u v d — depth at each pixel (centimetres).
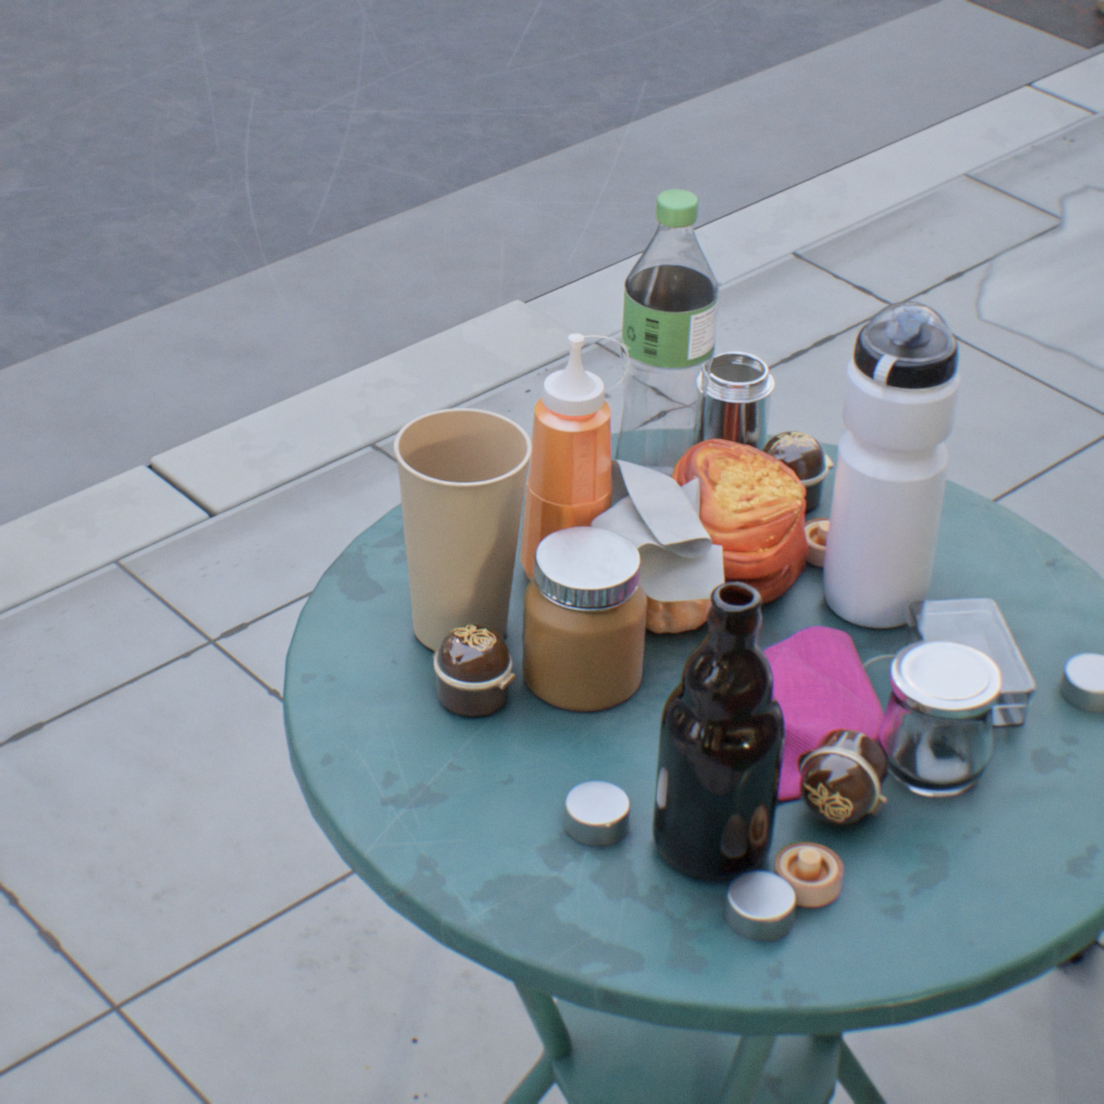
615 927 140.2
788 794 149.3
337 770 151.7
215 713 266.5
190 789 255.9
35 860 246.7
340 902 241.7
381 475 306.0
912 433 154.8
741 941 139.2
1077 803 149.2
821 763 145.5
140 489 302.8
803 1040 179.2
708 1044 178.9
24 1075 222.5
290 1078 222.3
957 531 173.7
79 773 258.0
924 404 153.6
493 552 156.3
